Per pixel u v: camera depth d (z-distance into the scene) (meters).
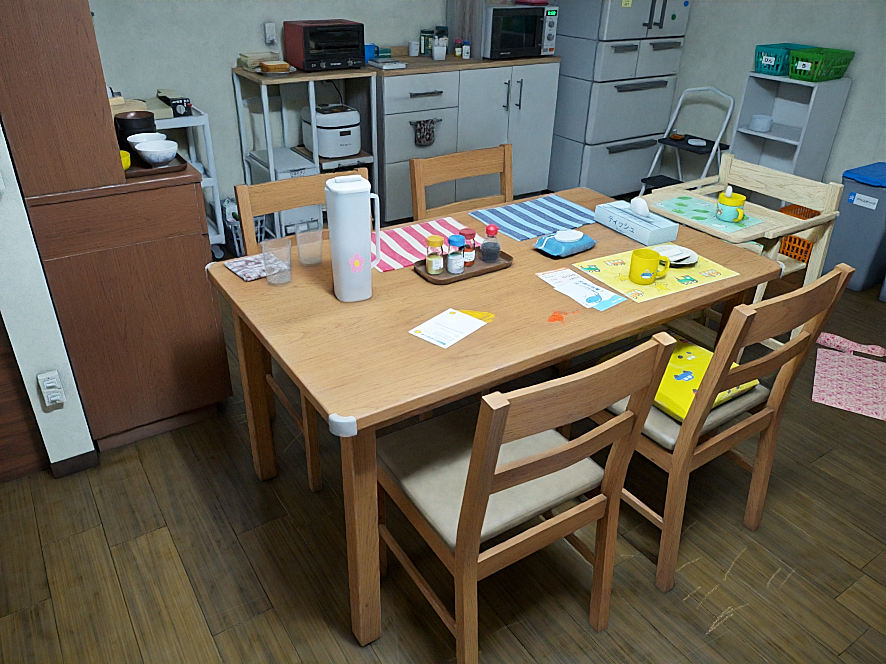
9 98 1.643
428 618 1.666
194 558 1.812
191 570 1.778
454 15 3.925
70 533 1.879
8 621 1.634
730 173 2.473
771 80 3.734
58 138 1.735
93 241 1.886
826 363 2.728
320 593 1.723
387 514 1.967
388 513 1.971
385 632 1.630
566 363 2.462
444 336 1.471
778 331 1.453
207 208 3.701
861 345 2.868
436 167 2.308
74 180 1.796
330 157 3.573
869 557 1.865
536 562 1.825
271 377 2.223
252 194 1.988
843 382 2.606
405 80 3.526
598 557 1.560
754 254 1.913
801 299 1.444
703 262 1.852
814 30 3.572
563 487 1.450
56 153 1.746
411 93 3.554
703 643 1.622
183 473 2.099
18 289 1.787
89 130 1.766
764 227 2.088
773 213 2.385
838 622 1.682
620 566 1.820
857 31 3.403
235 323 1.824
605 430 1.292
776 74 3.501
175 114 3.106
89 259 1.900
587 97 4.003
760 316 1.392
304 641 1.604
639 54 3.983
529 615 1.680
